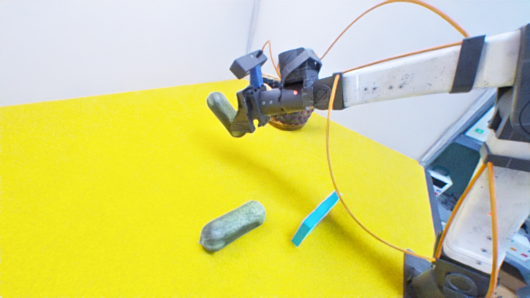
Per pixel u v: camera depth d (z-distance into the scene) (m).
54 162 0.416
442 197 1.257
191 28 0.824
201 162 0.529
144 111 0.663
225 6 0.901
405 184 0.700
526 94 0.193
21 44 0.488
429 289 0.337
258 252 0.368
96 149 0.474
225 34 0.983
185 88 0.906
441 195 1.274
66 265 0.283
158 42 0.746
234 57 1.119
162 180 0.448
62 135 0.483
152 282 0.292
